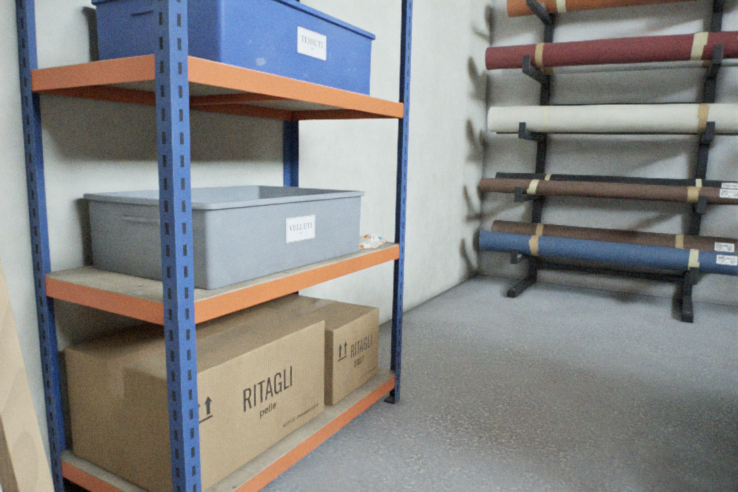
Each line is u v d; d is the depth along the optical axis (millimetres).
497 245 3283
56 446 1206
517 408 1754
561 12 3222
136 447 1105
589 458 1458
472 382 1956
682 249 2840
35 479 714
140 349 1189
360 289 2417
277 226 1211
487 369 2082
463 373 2038
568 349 2324
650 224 3280
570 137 3441
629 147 3281
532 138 3194
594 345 2381
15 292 1127
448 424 1638
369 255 1524
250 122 1699
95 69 970
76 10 1177
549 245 3131
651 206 3265
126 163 1330
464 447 1507
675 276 3249
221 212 1056
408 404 1768
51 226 1181
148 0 1088
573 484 1337
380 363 2121
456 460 1440
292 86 1154
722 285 3132
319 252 1367
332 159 2120
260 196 1702
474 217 3685
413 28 2612
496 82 3624
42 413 1203
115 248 1180
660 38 2721
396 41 2476
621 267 3394
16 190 1108
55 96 1159
